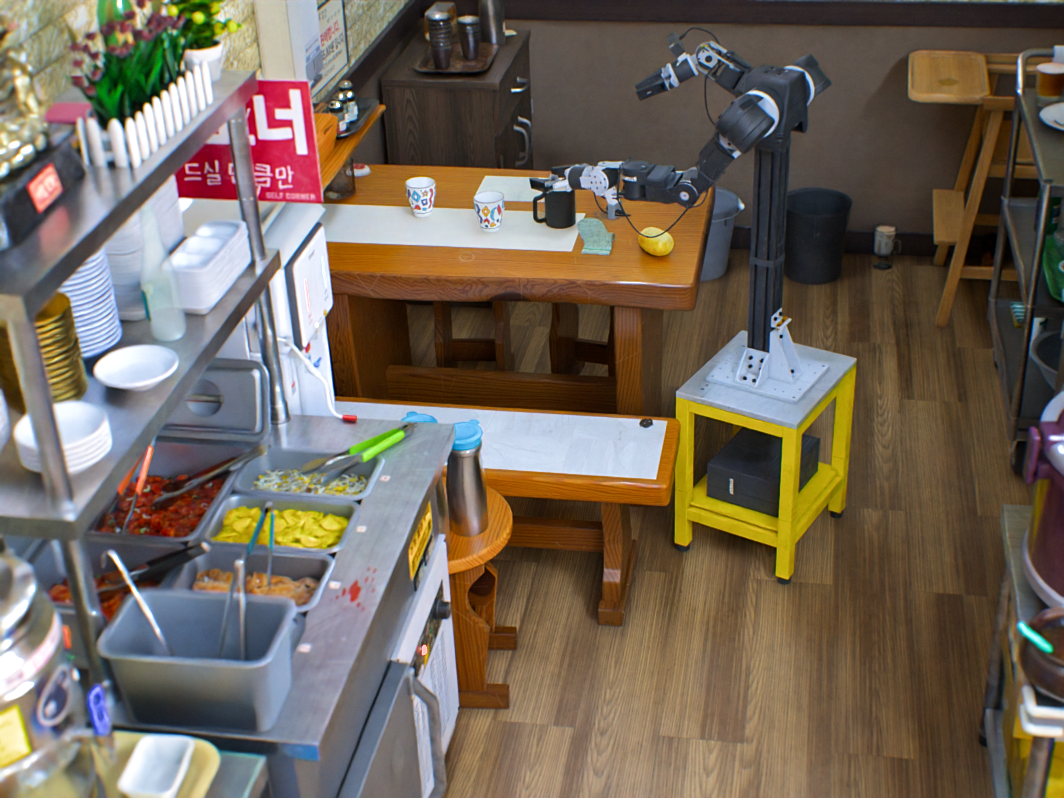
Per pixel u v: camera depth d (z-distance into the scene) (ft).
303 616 8.033
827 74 16.813
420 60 15.974
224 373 9.520
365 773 8.136
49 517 6.899
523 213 13.149
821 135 17.177
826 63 16.753
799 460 11.864
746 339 12.808
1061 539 8.511
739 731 10.942
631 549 12.625
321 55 12.852
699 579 12.506
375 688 8.683
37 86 8.945
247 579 8.557
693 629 11.952
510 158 16.426
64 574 8.834
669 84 12.245
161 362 8.063
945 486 13.557
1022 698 9.010
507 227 12.903
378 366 13.716
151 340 8.365
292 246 9.706
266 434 9.571
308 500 8.992
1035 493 8.826
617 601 12.027
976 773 10.504
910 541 12.861
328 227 13.031
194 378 8.161
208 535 8.760
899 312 16.479
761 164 11.364
